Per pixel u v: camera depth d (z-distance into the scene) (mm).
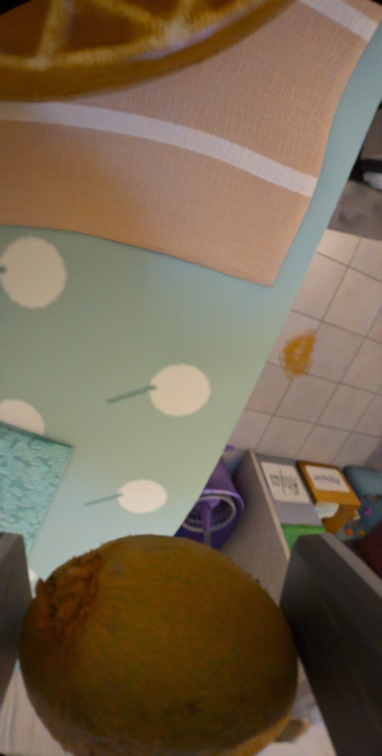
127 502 193
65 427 160
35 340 136
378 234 830
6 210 106
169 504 199
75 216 113
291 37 90
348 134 109
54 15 56
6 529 192
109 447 170
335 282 1069
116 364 147
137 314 137
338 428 1412
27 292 125
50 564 220
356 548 1757
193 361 151
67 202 109
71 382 148
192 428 171
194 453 180
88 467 175
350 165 115
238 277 133
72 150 101
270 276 134
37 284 124
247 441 1374
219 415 169
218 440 177
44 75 62
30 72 61
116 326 138
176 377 154
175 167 110
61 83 65
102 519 199
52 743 708
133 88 94
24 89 66
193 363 152
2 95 68
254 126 104
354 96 102
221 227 122
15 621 52
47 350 139
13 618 51
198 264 129
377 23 87
